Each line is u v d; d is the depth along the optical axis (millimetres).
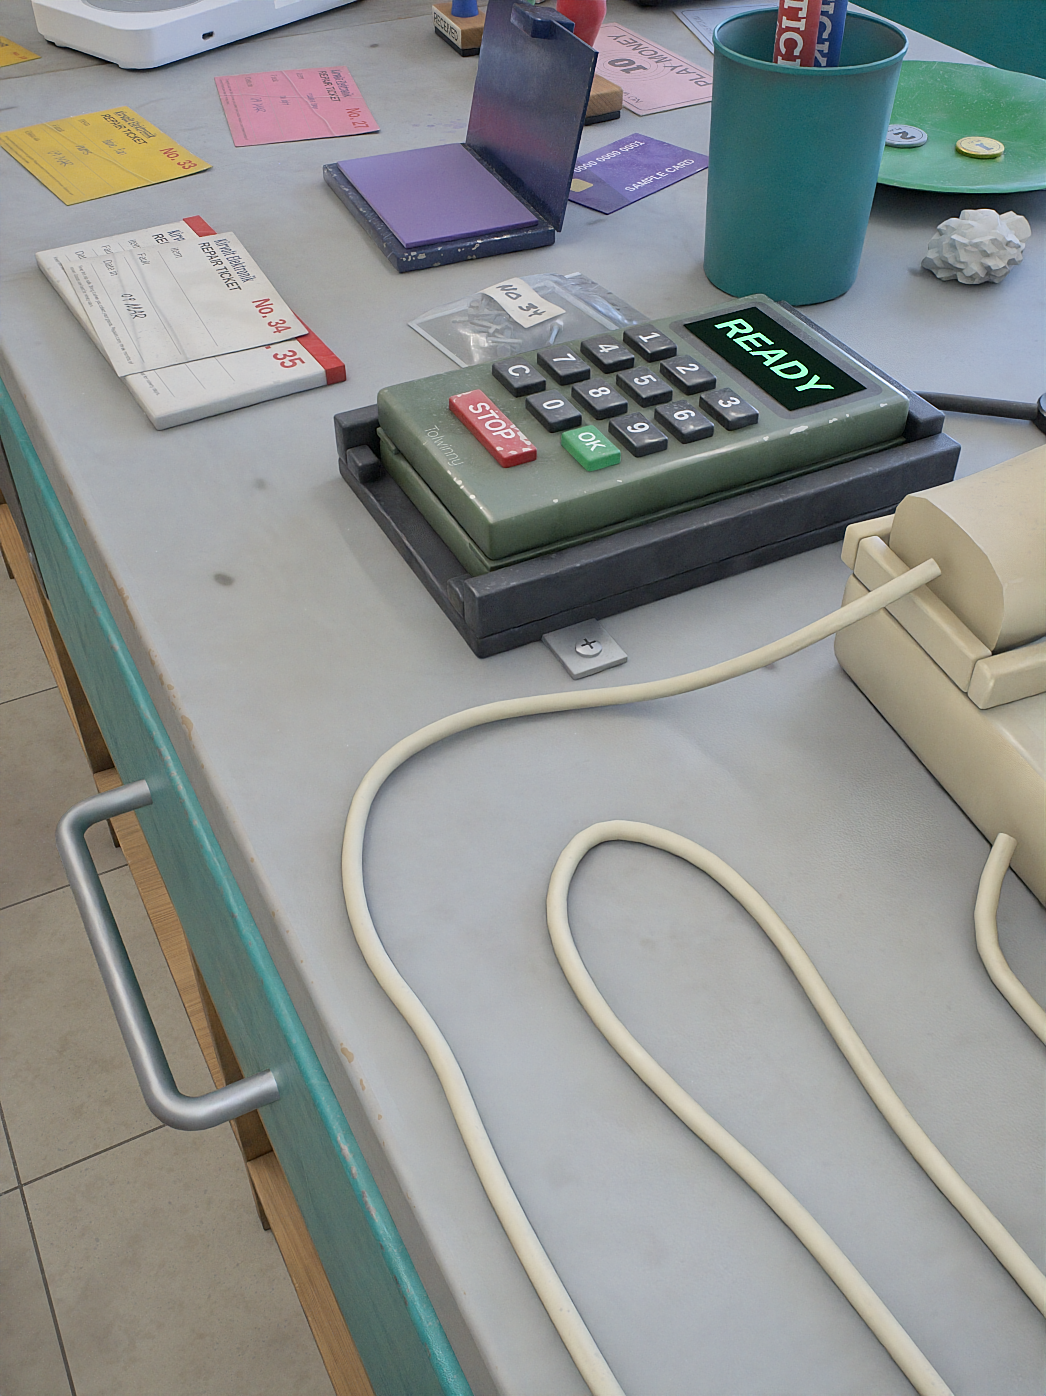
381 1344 381
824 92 511
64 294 567
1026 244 616
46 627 1645
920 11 2585
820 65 538
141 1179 1254
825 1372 258
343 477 476
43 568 683
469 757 377
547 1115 297
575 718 389
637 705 393
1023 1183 286
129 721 498
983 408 503
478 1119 291
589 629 414
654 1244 276
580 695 388
